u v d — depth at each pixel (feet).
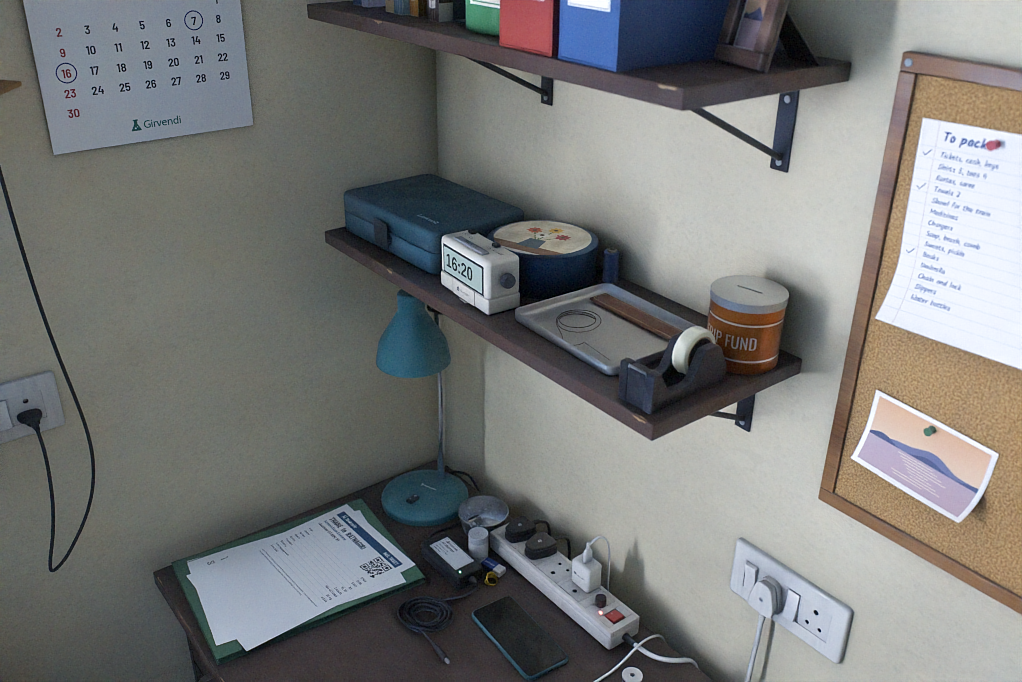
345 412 5.498
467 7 3.470
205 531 5.189
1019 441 2.917
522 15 3.114
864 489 3.451
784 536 3.884
